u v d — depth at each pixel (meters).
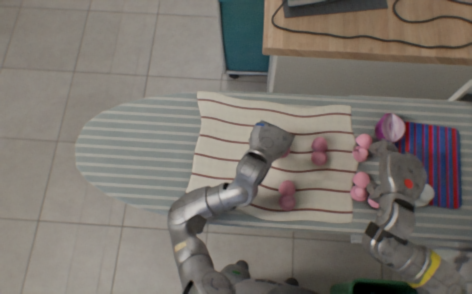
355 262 1.751
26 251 1.779
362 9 1.095
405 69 1.114
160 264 1.755
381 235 0.639
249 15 1.558
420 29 1.074
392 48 1.055
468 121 0.987
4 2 2.248
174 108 1.006
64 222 1.823
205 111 1.001
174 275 1.739
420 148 0.961
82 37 2.165
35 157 1.930
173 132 0.984
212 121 0.992
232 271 1.099
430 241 1.404
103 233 1.803
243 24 1.613
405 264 0.640
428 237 0.894
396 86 1.210
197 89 2.049
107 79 2.073
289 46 1.060
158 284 1.727
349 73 1.156
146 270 1.747
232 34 1.681
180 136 0.980
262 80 2.064
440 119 0.989
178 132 0.984
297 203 0.920
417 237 0.895
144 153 0.966
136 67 2.096
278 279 1.729
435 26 1.077
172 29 2.176
